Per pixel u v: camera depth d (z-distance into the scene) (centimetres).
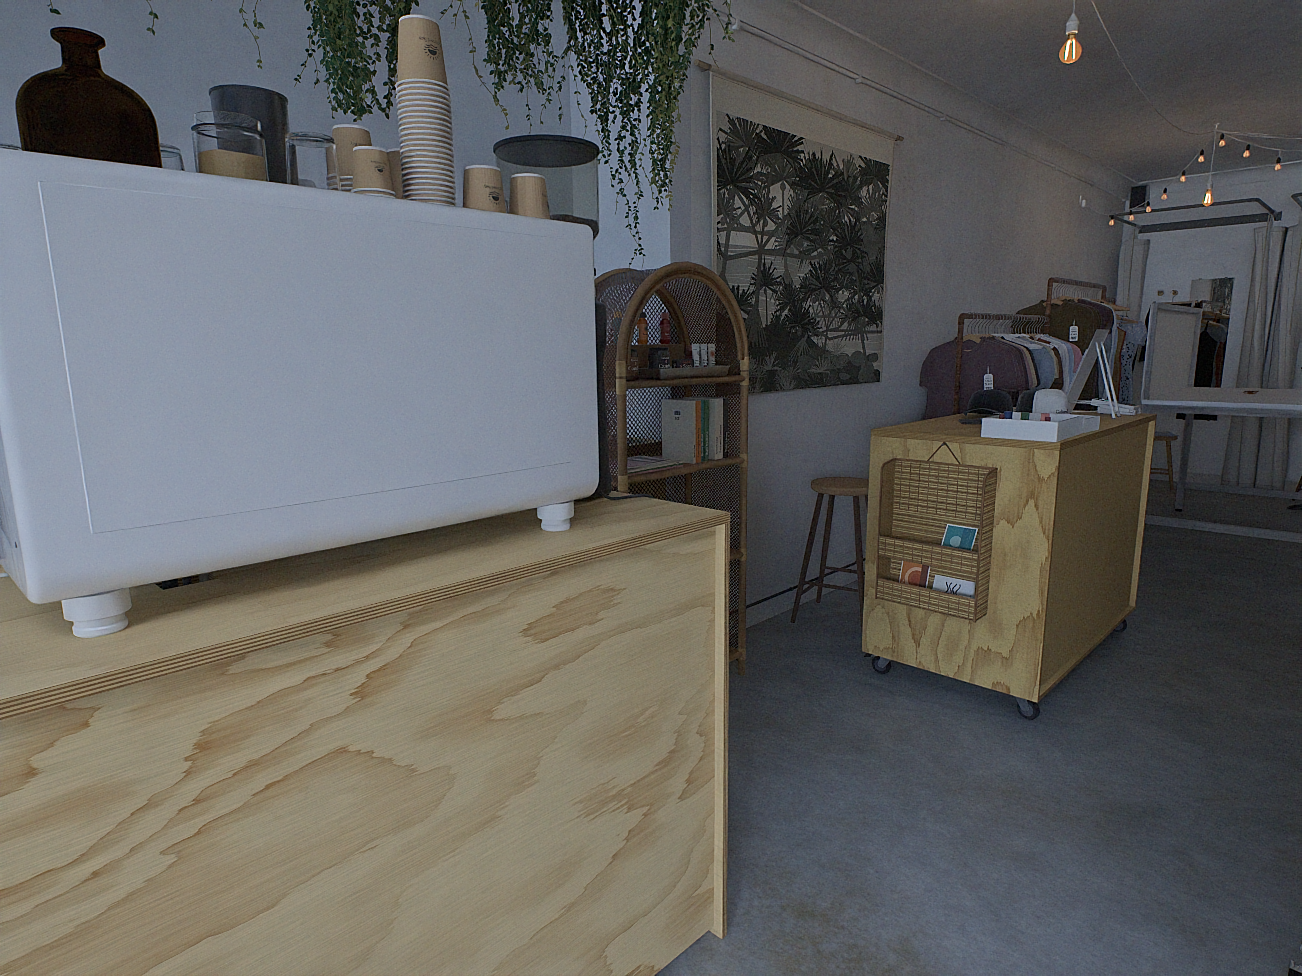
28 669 80.9
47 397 80.9
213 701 89.8
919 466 270.5
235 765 92.4
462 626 113.0
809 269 351.2
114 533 86.5
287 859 98.4
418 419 110.2
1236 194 638.0
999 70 390.3
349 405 102.7
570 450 132.1
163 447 88.5
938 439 265.1
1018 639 255.7
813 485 347.4
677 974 159.1
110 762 83.1
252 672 92.5
